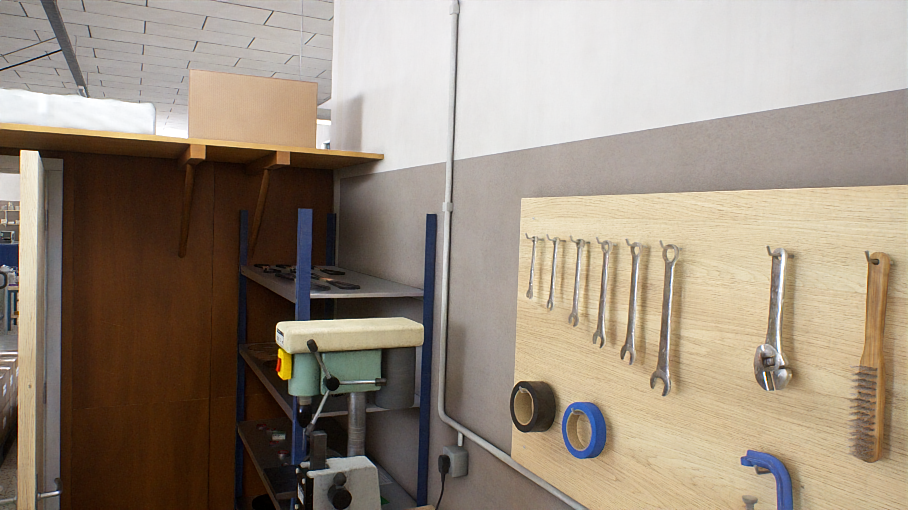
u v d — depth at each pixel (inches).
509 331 67.53
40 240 80.42
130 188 111.24
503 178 69.09
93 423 110.38
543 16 62.77
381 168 102.83
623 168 52.25
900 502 31.65
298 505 54.90
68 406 108.57
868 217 33.31
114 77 422.72
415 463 88.98
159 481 115.55
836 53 36.44
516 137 66.87
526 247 62.23
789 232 37.35
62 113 90.67
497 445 69.35
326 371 65.76
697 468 43.12
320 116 152.52
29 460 68.34
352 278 100.13
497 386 69.54
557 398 57.36
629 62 51.78
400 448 93.94
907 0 33.06
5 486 165.17
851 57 35.66
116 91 471.74
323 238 126.90
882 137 34.12
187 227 109.89
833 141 36.54
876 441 31.56
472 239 75.14
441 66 83.40
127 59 371.88
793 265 37.09
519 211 66.15
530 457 61.05
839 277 34.64
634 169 51.10
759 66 40.97
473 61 75.57
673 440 45.07
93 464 110.67
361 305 110.66
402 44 95.63
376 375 69.98
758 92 41.01
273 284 90.54
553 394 57.03
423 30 88.77
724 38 43.44
